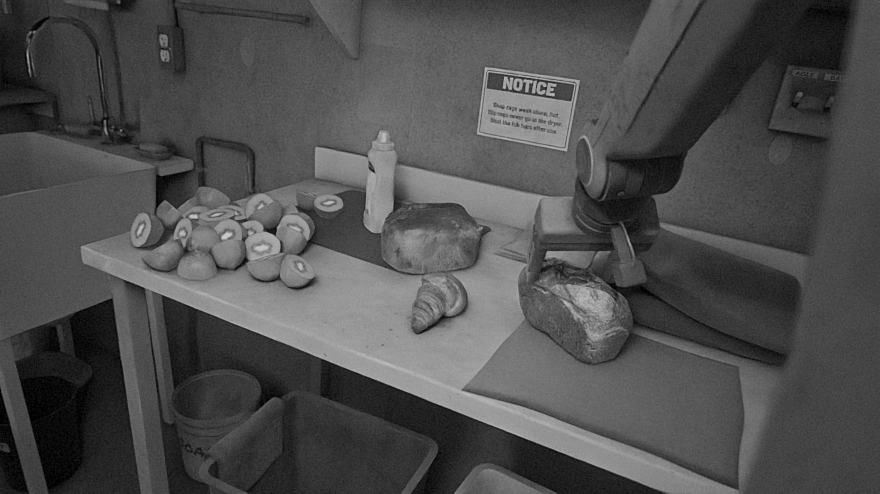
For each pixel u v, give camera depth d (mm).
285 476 1435
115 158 1576
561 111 1113
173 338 1917
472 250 964
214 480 1121
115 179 1402
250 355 1763
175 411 1528
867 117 127
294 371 1695
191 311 1828
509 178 1206
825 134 901
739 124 986
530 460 1409
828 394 128
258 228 941
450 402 662
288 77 1379
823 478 122
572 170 1141
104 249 902
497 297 890
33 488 1427
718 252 991
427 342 743
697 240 1061
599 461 597
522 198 1190
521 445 1407
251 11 1270
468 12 1136
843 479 117
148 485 1105
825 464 123
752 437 626
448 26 1163
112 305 2021
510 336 777
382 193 1057
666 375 726
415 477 1187
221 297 796
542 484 1416
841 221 132
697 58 331
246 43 1403
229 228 905
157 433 1082
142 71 1594
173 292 831
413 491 1216
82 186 1330
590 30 1046
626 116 412
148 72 1585
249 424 1271
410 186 1302
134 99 1644
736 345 790
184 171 1642
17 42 1808
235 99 1474
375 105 1295
